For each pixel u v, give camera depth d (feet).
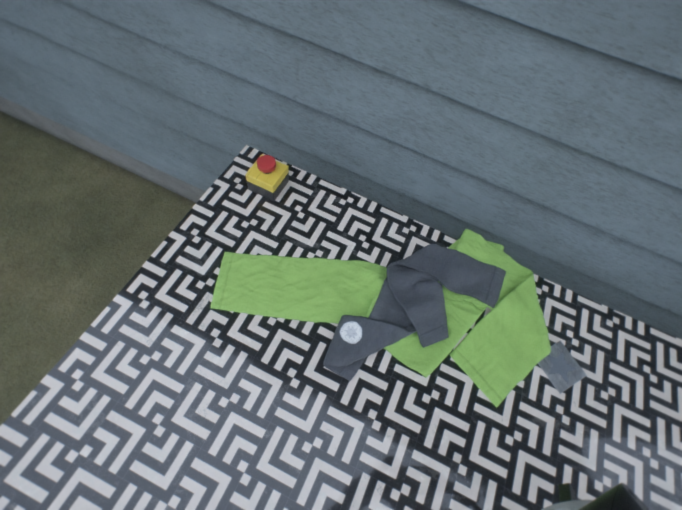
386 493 1.850
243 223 2.514
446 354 2.197
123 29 3.114
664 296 2.861
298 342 2.167
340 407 2.021
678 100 1.821
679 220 2.314
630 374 2.314
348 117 2.777
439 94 2.345
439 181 2.933
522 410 2.127
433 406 2.080
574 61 1.872
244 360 2.081
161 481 1.767
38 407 1.857
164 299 2.196
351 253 2.500
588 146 2.157
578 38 1.759
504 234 3.065
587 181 2.368
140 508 1.709
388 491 1.855
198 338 2.110
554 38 1.835
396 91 2.453
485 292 2.400
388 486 1.865
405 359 2.173
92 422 1.851
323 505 1.795
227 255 2.376
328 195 2.714
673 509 1.974
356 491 1.839
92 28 3.260
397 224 2.661
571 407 2.169
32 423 1.822
